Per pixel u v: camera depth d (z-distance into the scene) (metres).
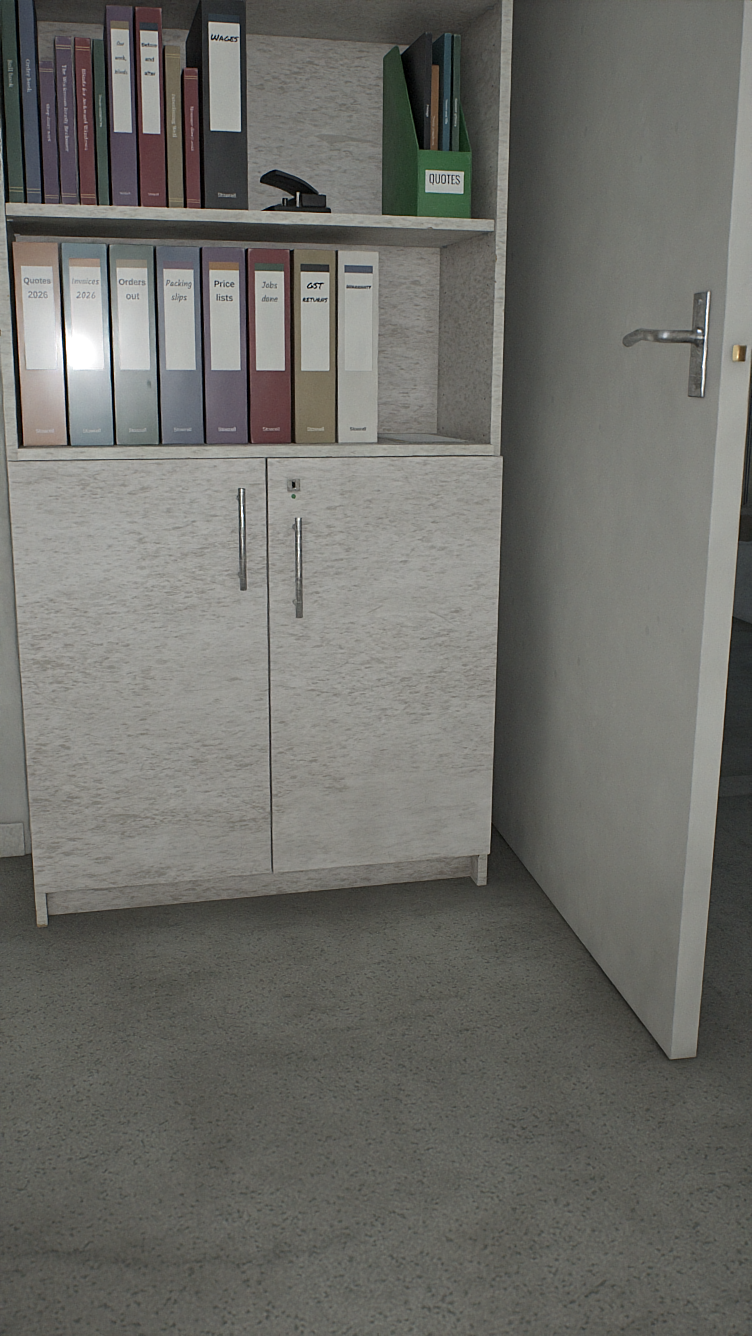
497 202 2.011
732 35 1.417
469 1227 1.384
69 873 2.084
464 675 2.173
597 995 1.903
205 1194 1.435
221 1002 1.872
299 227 2.004
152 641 2.025
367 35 2.167
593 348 1.907
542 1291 1.287
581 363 1.962
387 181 2.206
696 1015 1.702
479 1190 1.447
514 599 2.377
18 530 1.931
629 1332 1.231
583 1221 1.395
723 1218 1.400
